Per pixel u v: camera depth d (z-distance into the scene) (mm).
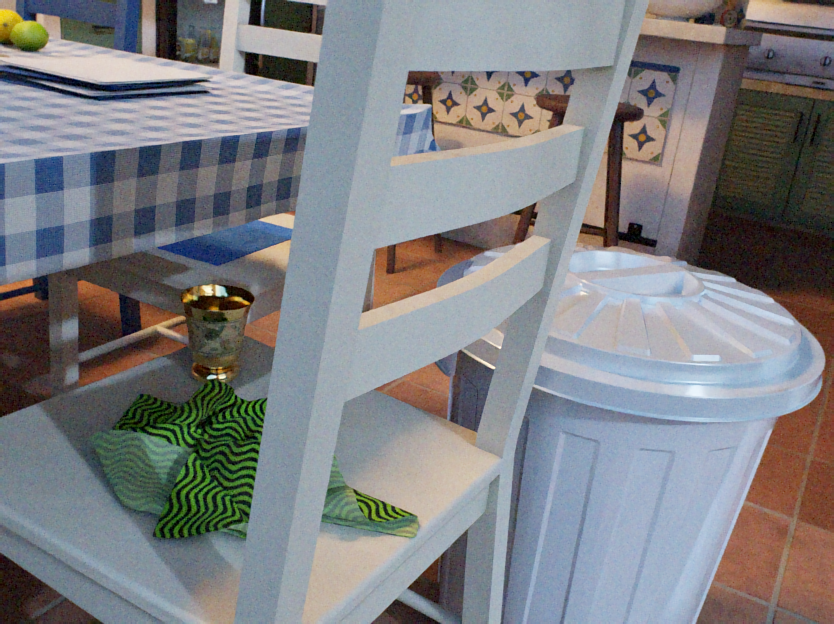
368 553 702
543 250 766
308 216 452
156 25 3551
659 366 880
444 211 536
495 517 898
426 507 774
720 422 869
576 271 1126
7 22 1363
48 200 640
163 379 955
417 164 498
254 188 859
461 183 542
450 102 3117
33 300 2255
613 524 961
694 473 938
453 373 1000
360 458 842
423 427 917
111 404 889
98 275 1393
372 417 926
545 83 2913
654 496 947
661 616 1046
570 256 807
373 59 405
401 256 3004
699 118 2695
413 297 591
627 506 953
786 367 953
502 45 504
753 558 1512
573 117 741
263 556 545
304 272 464
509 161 585
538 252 751
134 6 1814
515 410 852
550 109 2414
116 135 789
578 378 872
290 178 908
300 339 478
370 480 806
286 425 502
